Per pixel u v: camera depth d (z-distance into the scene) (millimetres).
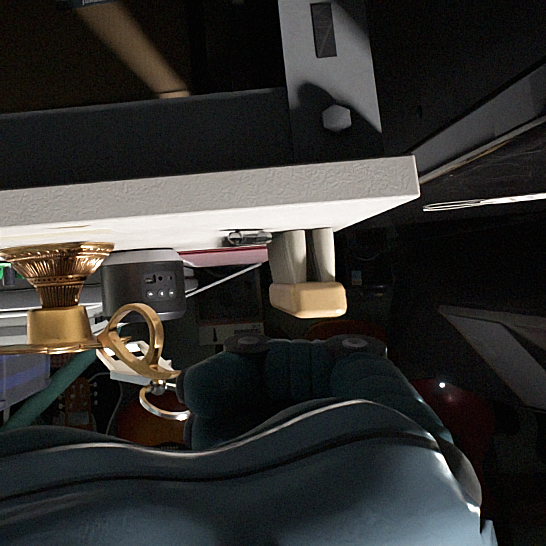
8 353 351
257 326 2249
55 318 368
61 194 262
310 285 365
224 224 309
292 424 94
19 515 72
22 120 282
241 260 879
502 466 2324
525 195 391
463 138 262
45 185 263
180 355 2512
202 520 78
